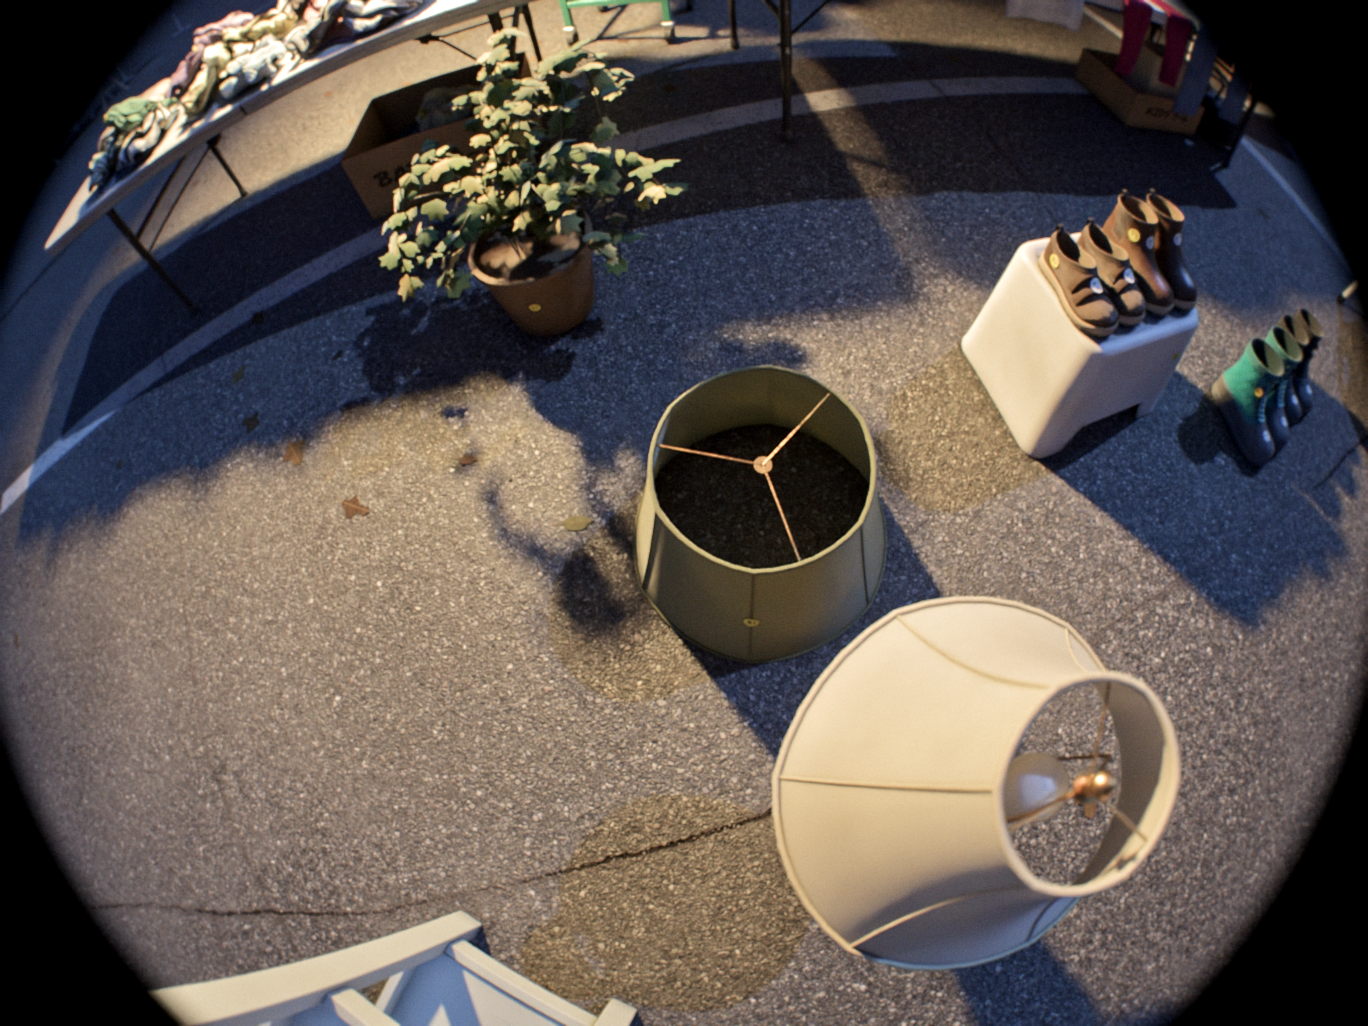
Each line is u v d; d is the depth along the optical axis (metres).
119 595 1.207
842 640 1.016
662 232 1.405
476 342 1.335
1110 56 1.522
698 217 1.415
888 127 1.518
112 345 1.639
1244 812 0.753
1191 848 0.758
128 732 1.056
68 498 1.381
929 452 1.126
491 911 0.889
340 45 0.984
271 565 1.182
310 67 0.974
